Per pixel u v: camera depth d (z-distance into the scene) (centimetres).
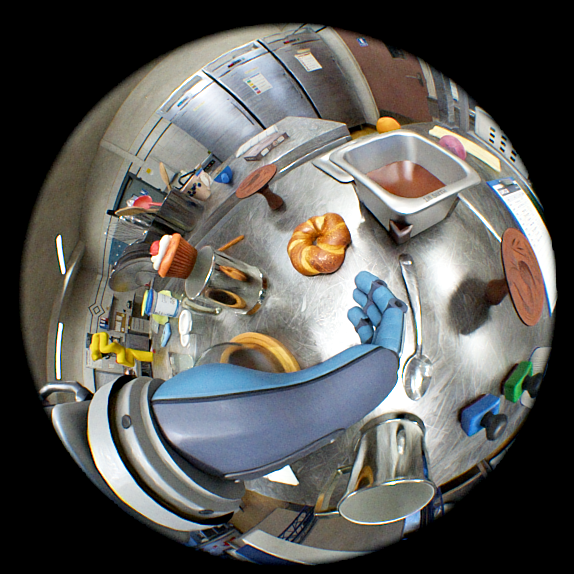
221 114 85.7
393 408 13.5
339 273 22.4
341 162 14.8
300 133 32.8
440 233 14.7
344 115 107.7
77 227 93.4
